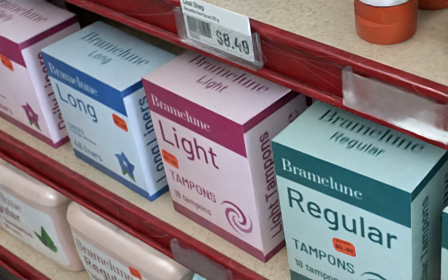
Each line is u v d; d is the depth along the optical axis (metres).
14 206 0.939
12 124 0.807
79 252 0.890
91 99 0.671
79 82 0.669
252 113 0.560
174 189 0.669
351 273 0.567
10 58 0.725
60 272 0.964
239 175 0.588
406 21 0.428
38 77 0.726
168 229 0.671
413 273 0.531
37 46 0.714
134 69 0.653
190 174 0.637
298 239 0.581
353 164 0.509
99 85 0.647
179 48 0.911
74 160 0.754
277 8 0.474
